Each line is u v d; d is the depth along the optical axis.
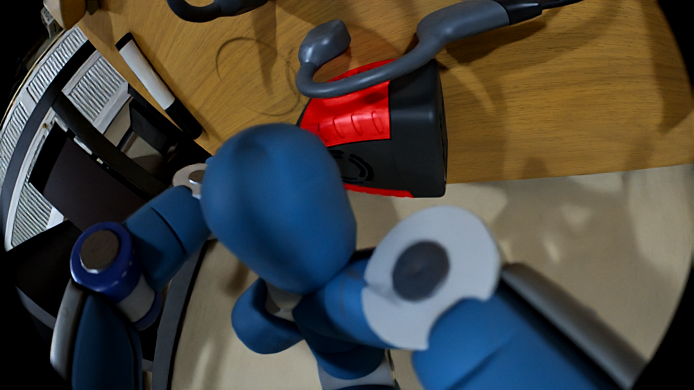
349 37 0.077
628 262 0.055
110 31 0.084
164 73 0.133
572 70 0.056
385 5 0.070
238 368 0.180
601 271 0.072
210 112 0.171
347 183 0.121
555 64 0.060
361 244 0.205
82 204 0.182
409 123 0.071
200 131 0.194
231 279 0.280
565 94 0.068
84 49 0.126
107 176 0.235
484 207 0.159
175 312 0.271
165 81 0.143
